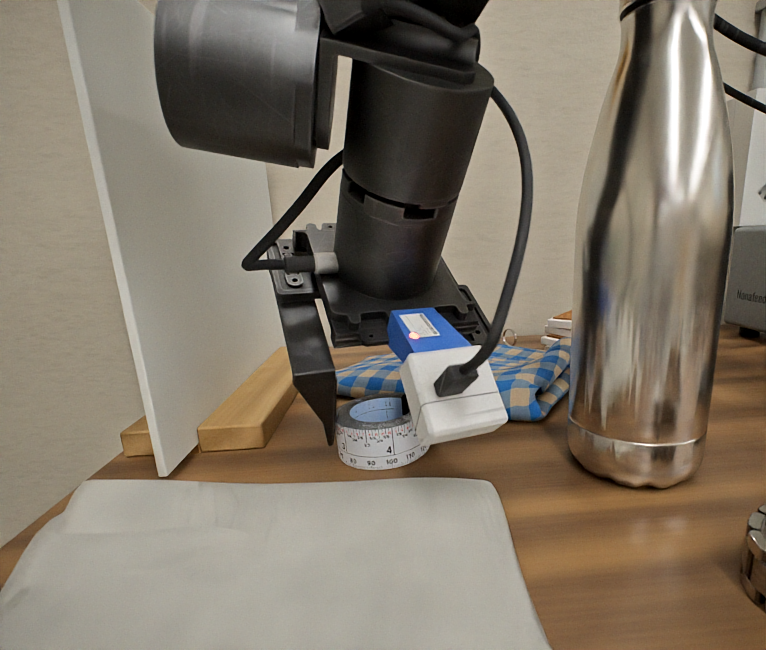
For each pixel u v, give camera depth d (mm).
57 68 497
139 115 246
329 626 152
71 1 197
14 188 524
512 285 148
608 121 206
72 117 510
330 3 150
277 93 160
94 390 590
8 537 635
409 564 169
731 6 527
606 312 215
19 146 514
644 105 192
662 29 190
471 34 168
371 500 198
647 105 192
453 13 174
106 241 545
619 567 180
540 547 193
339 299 226
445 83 165
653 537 196
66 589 167
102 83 215
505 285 149
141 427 293
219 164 357
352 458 265
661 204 192
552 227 577
